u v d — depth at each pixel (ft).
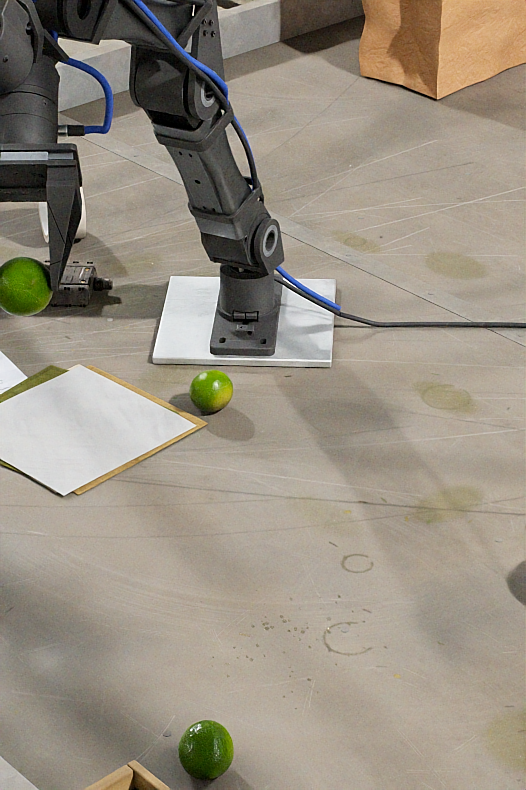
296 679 5.316
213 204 6.623
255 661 5.387
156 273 7.556
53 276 5.242
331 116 9.004
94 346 7.028
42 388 6.724
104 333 7.117
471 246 7.750
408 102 9.153
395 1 9.151
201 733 4.904
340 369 6.863
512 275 7.516
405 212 8.046
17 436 6.443
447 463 6.300
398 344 7.024
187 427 6.495
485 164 8.487
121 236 7.859
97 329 7.145
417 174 8.396
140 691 5.275
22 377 6.821
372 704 5.219
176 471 6.269
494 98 9.189
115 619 5.565
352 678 5.318
